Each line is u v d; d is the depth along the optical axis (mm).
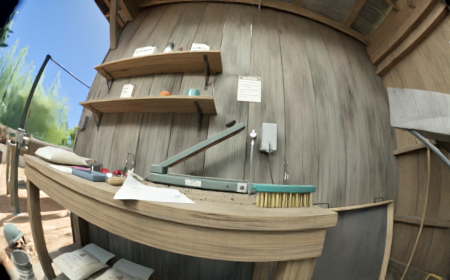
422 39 369
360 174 914
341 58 1117
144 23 1229
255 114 998
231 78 1052
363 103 1026
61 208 1381
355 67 1103
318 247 313
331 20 1119
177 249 316
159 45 1138
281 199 438
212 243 321
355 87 1055
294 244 317
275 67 1074
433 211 395
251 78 1047
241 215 325
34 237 279
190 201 419
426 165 570
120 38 1198
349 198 883
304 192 426
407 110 362
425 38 332
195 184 745
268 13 1223
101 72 957
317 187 905
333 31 1200
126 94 899
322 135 971
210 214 325
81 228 753
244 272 801
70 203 328
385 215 808
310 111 1004
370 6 732
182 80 1054
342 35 1196
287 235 323
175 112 992
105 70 936
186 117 997
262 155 948
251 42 1127
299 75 1062
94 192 330
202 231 327
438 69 321
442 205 314
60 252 460
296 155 946
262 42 1127
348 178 911
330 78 1064
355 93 1042
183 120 993
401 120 402
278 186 421
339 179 912
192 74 1063
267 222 321
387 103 1036
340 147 954
